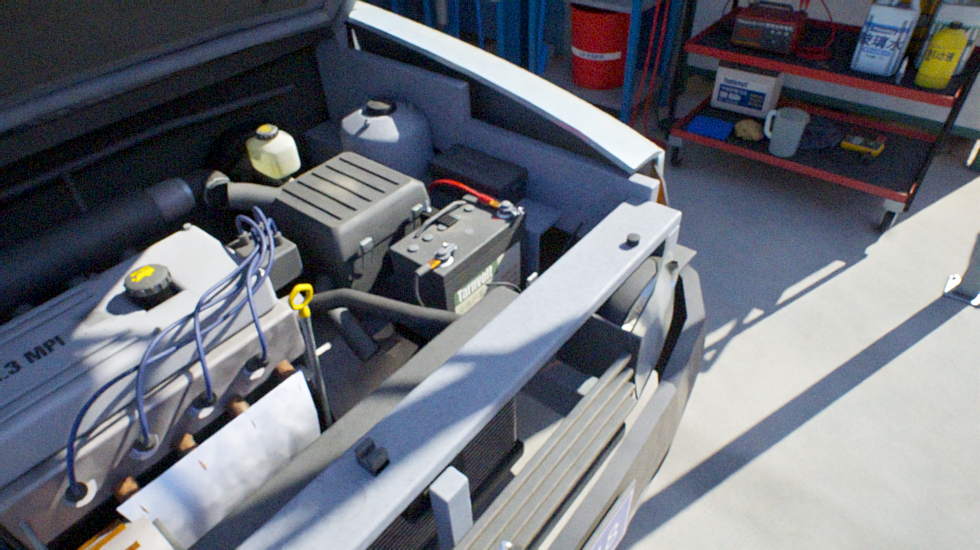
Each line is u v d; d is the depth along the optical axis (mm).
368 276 1160
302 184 1189
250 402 1011
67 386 794
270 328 975
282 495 739
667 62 2910
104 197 1263
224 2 1075
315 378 1057
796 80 2753
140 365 776
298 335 1029
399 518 977
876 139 2365
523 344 858
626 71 2658
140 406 766
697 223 2319
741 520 1443
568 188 1215
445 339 920
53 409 775
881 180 2187
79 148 1192
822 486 1498
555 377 1201
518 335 872
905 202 2096
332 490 703
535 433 1651
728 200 2422
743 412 1670
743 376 1763
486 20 3555
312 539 660
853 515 1439
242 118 1432
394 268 1126
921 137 2382
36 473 786
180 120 1283
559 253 1471
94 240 1029
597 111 1208
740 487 1506
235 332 951
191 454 905
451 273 1052
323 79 1553
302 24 1272
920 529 1407
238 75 1384
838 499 1471
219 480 911
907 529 1409
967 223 2241
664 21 2450
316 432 1006
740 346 1848
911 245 2163
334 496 697
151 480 917
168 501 873
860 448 1571
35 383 794
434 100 1329
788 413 1661
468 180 1249
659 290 1125
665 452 1070
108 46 980
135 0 921
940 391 1691
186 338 885
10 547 863
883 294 1986
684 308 1240
